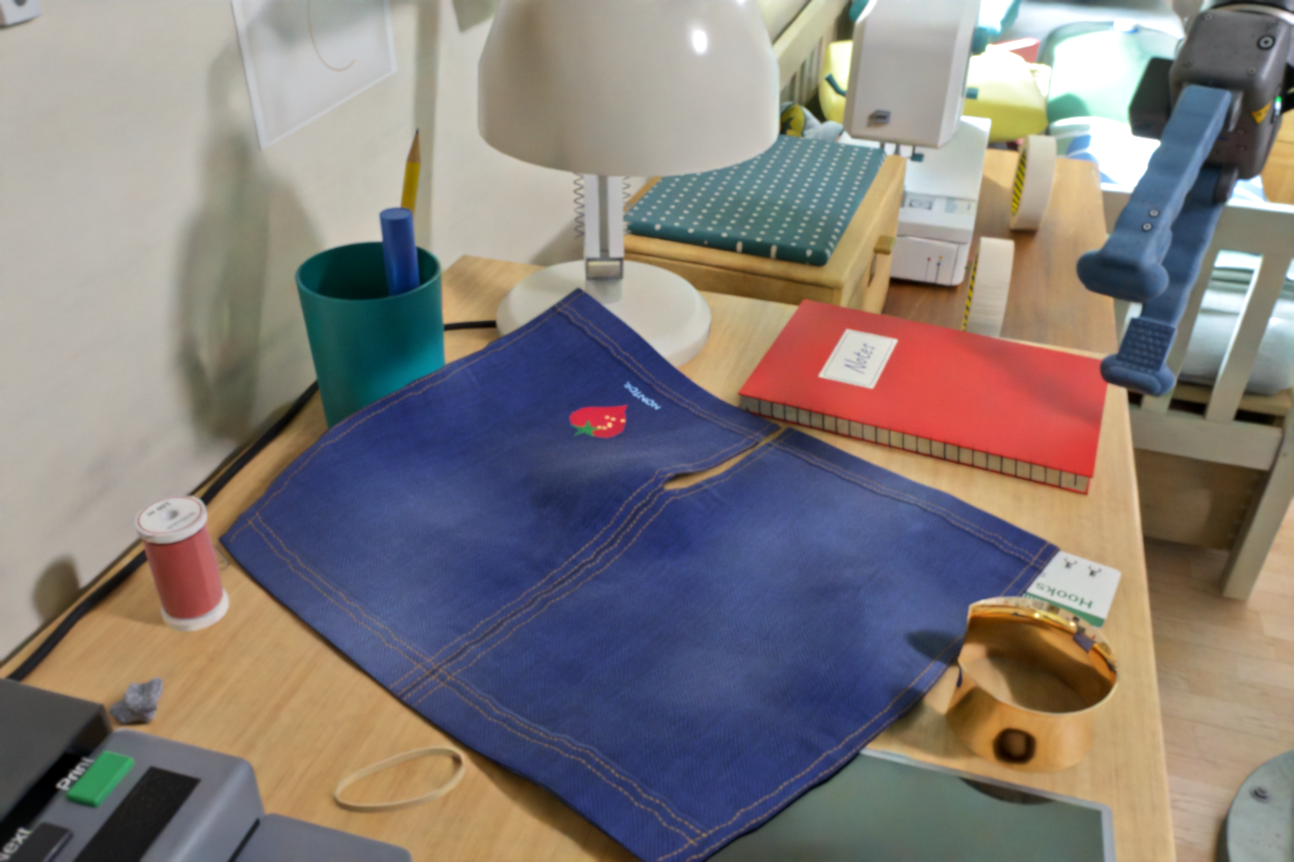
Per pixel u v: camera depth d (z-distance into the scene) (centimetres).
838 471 62.4
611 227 72.3
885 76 110.2
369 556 55.3
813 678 47.8
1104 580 55.2
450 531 56.4
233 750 45.3
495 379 67.1
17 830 40.5
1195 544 195.3
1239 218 157.5
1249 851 141.2
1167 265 63.1
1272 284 161.3
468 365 66.3
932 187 125.1
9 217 47.6
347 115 71.5
